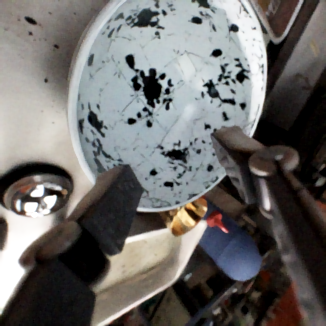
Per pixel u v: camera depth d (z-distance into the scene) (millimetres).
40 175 260
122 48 246
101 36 197
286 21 420
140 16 220
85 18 231
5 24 193
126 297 476
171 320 2554
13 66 210
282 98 666
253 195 54
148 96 317
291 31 512
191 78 350
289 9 417
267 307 5248
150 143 354
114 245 51
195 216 404
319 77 827
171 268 598
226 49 298
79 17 227
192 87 362
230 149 58
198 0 215
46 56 224
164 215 342
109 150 271
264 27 369
